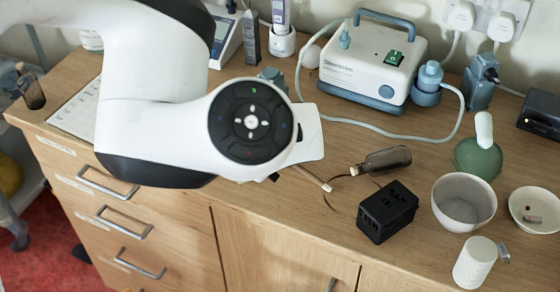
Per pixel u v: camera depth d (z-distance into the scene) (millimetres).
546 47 954
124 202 1060
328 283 918
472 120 970
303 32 1190
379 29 1002
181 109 422
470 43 1022
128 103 435
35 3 365
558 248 779
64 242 1799
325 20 1140
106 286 1684
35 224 1850
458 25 947
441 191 832
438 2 993
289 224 819
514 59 1002
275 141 418
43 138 1027
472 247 699
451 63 1074
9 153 1886
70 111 993
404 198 781
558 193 851
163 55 442
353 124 966
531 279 745
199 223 975
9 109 1006
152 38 440
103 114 446
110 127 438
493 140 935
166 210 999
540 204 831
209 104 409
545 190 831
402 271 763
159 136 427
